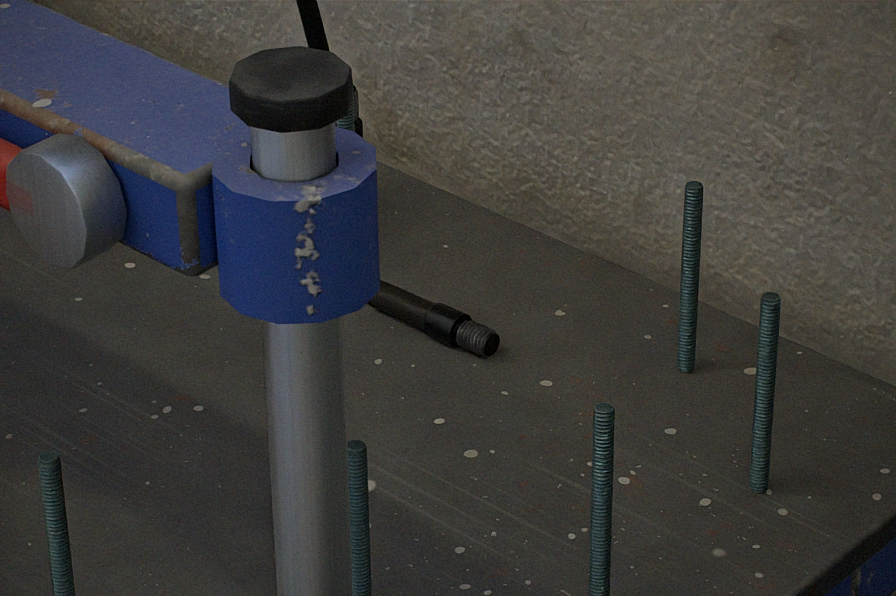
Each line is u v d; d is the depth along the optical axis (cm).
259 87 52.4
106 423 84.3
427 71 104.8
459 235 94.6
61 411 84.9
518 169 103.5
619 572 77.3
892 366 93.9
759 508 80.0
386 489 81.0
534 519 79.6
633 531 79.0
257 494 80.9
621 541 78.6
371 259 54.7
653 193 98.8
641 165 98.6
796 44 90.8
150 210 55.0
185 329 89.2
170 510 80.2
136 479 81.6
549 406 85.0
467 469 81.9
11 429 84.1
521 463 82.2
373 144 109.1
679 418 84.3
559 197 102.5
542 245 94.0
